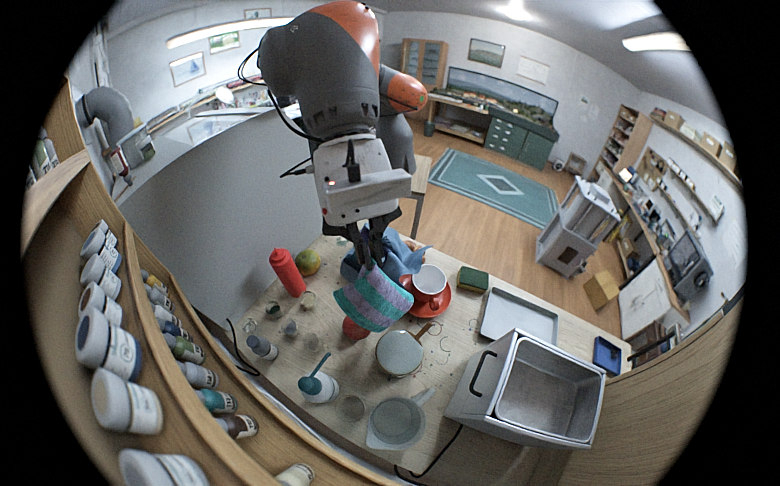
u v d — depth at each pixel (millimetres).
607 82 1685
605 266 1768
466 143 3593
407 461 311
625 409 139
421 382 439
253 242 475
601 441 141
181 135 504
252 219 446
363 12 157
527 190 2650
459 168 2852
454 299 590
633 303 1134
